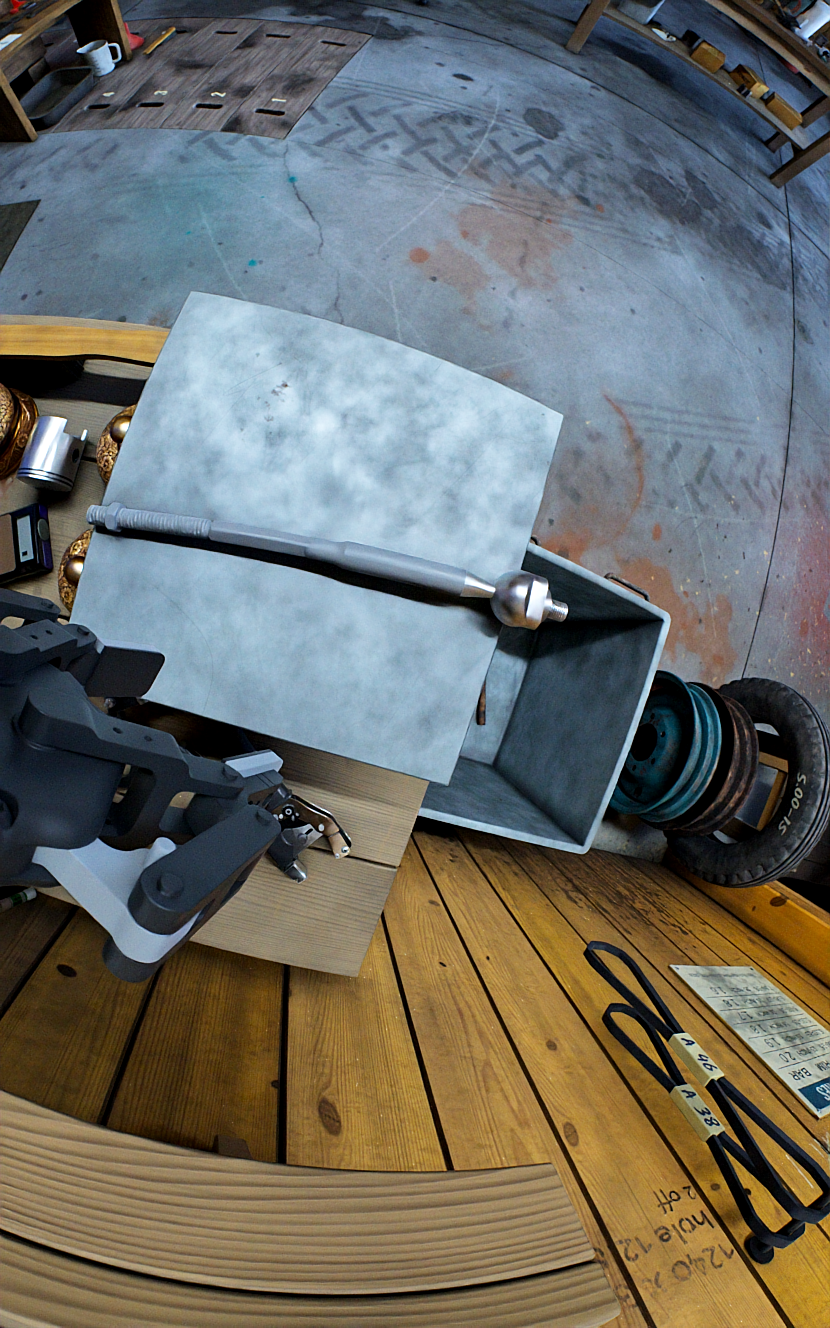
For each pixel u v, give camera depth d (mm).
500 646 1322
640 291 1143
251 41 653
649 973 778
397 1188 129
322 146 895
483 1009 582
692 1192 303
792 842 909
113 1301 62
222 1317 68
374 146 914
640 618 888
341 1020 493
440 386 261
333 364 250
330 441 262
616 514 1319
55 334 292
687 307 1169
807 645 1535
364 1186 127
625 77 798
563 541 1318
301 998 509
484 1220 119
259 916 510
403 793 500
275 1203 112
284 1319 73
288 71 748
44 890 471
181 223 927
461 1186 134
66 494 387
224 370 242
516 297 1121
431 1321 79
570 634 1158
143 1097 312
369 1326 75
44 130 666
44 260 878
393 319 1106
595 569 1349
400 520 278
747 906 1189
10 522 358
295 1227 105
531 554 776
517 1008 600
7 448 343
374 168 944
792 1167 316
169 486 254
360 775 490
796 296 1175
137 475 250
